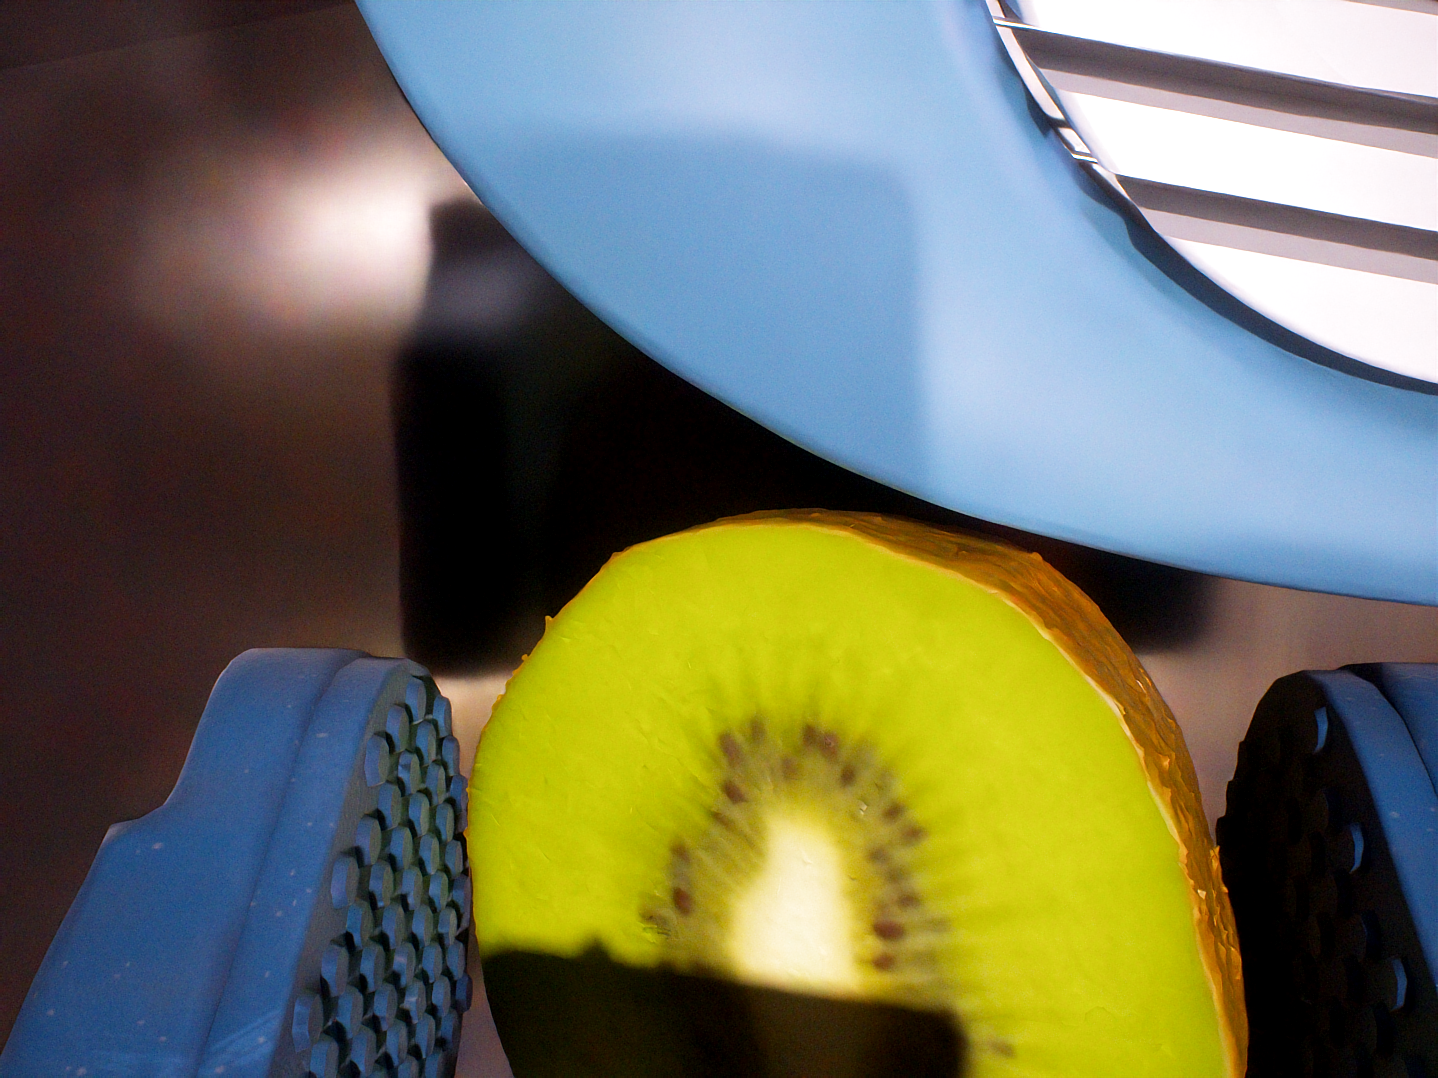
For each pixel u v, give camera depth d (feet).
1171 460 0.267
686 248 0.250
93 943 0.260
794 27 0.234
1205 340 0.262
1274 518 0.272
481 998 0.488
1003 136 0.243
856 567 0.310
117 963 0.256
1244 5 0.238
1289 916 0.316
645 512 0.407
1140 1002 0.300
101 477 0.404
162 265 0.377
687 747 0.335
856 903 0.323
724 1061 0.345
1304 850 0.307
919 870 0.315
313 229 0.372
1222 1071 0.295
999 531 0.408
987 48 0.247
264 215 0.371
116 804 0.454
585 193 0.246
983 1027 0.315
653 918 0.348
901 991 0.323
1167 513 0.271
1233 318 0.276
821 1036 0.333
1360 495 0.269
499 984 0.374
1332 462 0.266
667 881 0.344
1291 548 0.274
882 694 0.312
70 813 0.456
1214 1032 0.294
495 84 0.239
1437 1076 0.247
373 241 0.374
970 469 0.268
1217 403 0.262
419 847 0.339
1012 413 0.263
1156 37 0.240
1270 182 0.251
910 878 0.317
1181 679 0.428
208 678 0.433
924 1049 0.322
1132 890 0.297
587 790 0.350
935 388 0.261
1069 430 0.264
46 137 0.363
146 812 0.455
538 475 0.402
